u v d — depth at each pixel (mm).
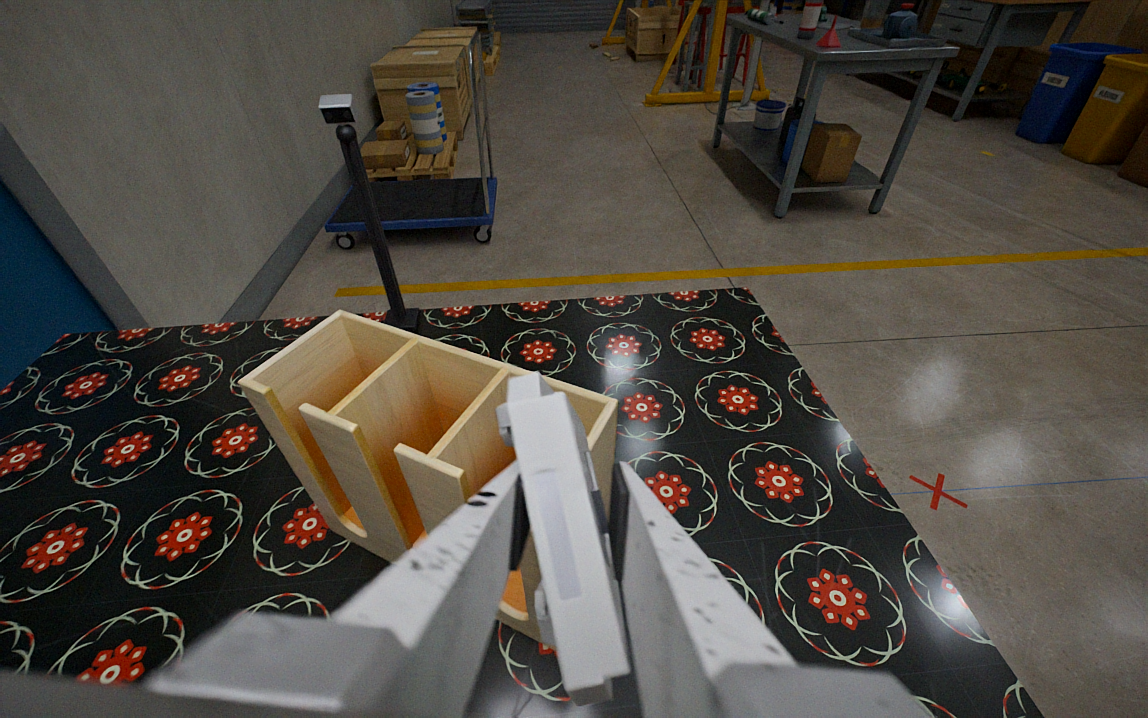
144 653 494
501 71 6269
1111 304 2202
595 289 2382
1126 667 1133
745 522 589
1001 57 4652
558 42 7866
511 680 469
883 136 4023
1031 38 3971
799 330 2106
